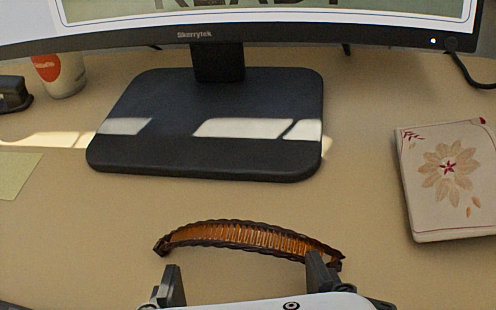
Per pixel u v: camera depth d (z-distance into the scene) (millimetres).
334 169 362
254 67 491
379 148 379
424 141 339
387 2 315
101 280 288
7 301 270
